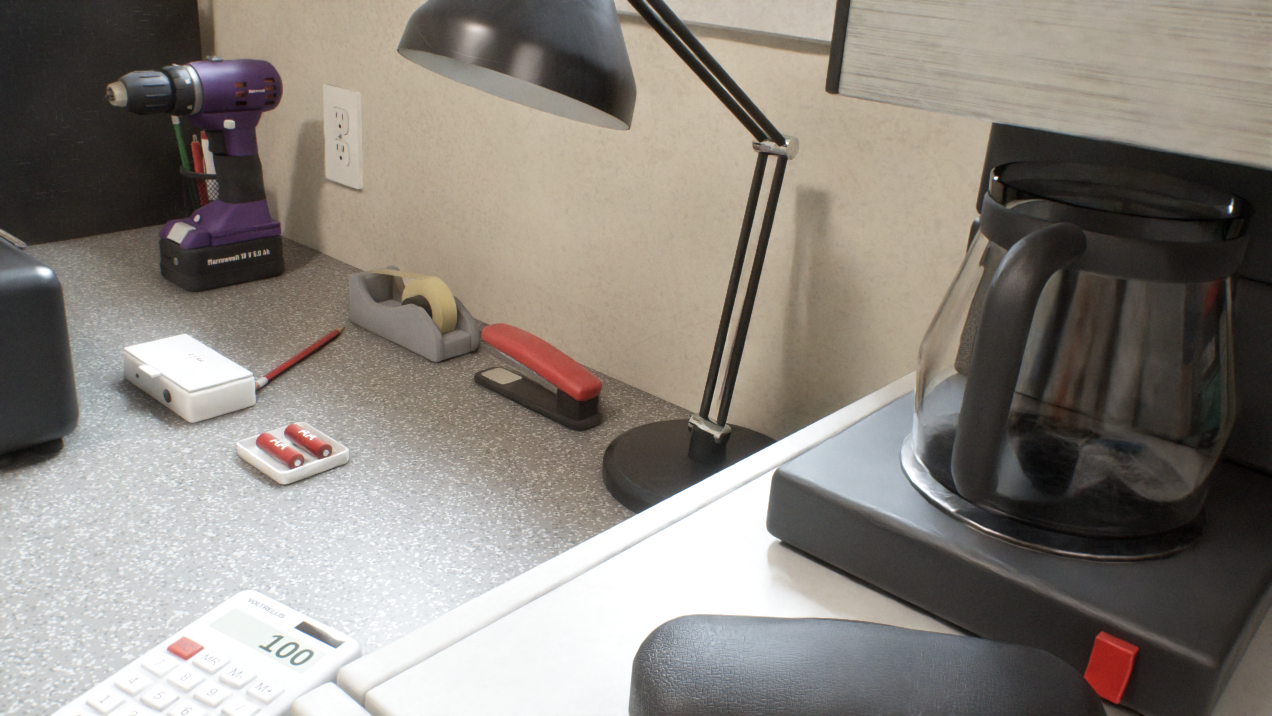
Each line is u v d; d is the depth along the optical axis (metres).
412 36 0.553
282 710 0.570
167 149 1.403
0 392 0.780
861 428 0.520
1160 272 0.390
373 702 0.375
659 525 0.499
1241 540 0.443
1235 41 0.320
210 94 1.146
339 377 1.012
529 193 1.081
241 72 1.171
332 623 0.666
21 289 0.771
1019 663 0.356
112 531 0.742
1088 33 0.347
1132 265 0.391
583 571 0.460
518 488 0.841
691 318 0.975
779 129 0.864
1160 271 0.390
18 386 0.788
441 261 1.206
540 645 0.410
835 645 0.356
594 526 0.796
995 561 0.416
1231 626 0.386
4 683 0.595
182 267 1.186
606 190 1.009
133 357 0.953
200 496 0.794
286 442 0.879
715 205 0.926
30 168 1.277
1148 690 0.383
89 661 0.617
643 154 0.967
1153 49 0.335
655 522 0.501
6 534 0.729
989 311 0.369
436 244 1.205
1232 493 0.482
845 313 0.864
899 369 0.842
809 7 0.804
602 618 0.428
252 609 0.642
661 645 0.356
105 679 0.604
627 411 0.989
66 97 1.285
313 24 1.264
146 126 1.372
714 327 0.960
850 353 0.869
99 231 1.365
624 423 0.965
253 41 1.360
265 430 0.900
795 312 0.896
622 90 0.565
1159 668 0.379
